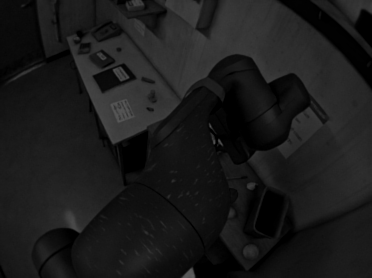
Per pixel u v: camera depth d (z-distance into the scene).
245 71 0.327
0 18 1.266
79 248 0.150
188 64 1.126
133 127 1.183
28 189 1.498
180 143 0.224
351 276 0.267
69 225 1.458
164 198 0.185
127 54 1.495
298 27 0.534
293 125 0.727
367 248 0.301
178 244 0.166
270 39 0.651
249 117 0.339
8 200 1.376
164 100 1.325
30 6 1.506
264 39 0.672
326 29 0.440
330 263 0.410
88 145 1.857
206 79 0.285
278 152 0.846
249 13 0.664
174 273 0.162
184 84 1.243
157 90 1.357
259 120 0.334
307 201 0.784
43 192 1.531
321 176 0.684
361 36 0.257
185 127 0.235
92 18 2.221
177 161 0.212
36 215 1.409
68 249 0.205
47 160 1.685
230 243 0.817
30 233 1.309
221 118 0.544
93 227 0.166
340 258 0.386
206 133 0.242
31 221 1.367
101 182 1.713
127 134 1.153
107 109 1.210
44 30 1.882
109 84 1.293
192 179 0.201
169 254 0.159
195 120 0.245
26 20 1.623
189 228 0.175
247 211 0.906
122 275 0.138
